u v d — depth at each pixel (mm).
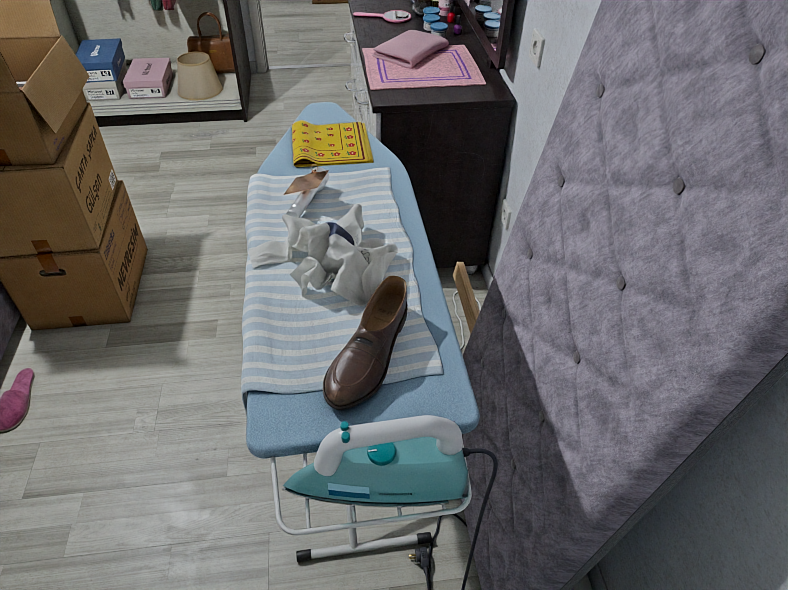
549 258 1265
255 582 1614
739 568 1014
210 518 1738
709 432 855
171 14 3481
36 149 1764
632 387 964
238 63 3180
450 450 846
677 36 884
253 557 1661
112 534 1700
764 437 929
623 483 985
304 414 966
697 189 839
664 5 914
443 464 845
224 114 3348
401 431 806
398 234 1291
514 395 1416
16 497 1773
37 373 2098
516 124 1961
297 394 993
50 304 2160
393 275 1199
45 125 1761
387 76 2010
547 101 1685
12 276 2048
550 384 1229
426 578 1608
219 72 3562
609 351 1025
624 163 1002
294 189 1343
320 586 1609
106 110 3237
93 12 3419
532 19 1747
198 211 2774
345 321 1110
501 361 1493
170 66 3504
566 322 1181
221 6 3486
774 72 709
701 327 813
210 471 1843
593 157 1097
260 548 1679
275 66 3877
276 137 3254
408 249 1256
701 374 812
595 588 1595
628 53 1001
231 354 2173
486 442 1569
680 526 1184
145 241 2615
